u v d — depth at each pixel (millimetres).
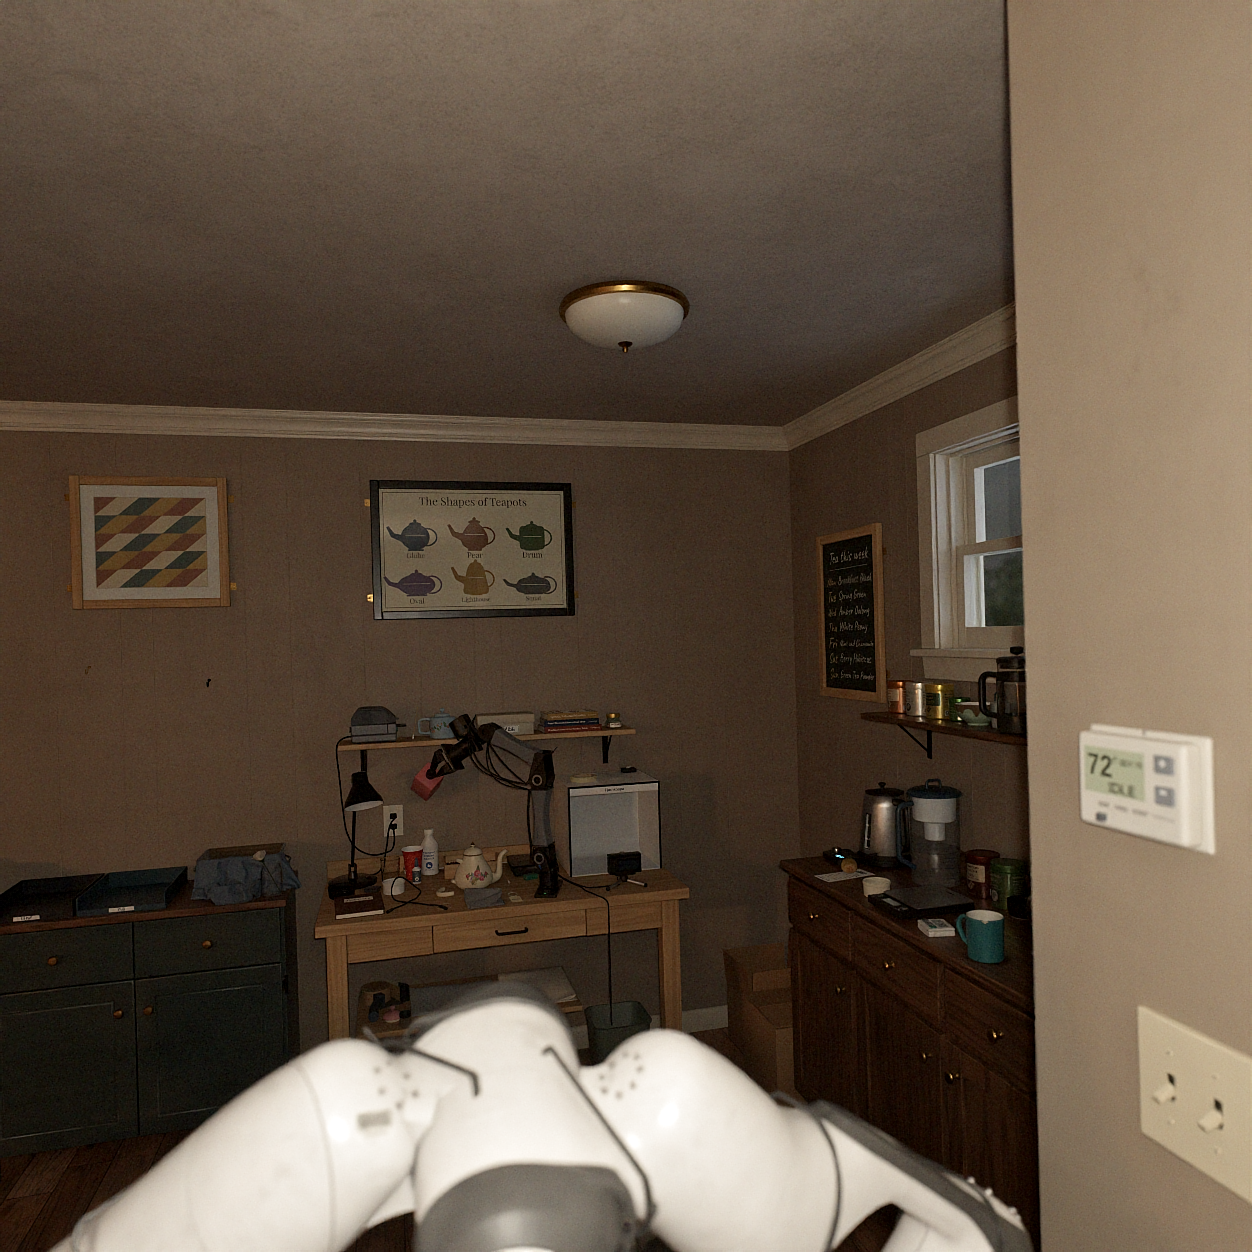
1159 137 778
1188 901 771
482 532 3480
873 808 2825
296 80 1349
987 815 2614
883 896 2423
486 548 3484
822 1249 590
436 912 2874
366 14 1211
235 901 2911
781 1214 564
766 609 3795
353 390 3032
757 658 3783
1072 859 902
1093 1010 880
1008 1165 1907
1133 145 805
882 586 3119
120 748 3166
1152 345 791
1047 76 905
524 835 3528
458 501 3457
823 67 1354
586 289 2159
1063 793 911
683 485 3703
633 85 1385
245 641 3272
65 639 3123
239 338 2483
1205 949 756
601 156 1589
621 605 3633
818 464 3568
